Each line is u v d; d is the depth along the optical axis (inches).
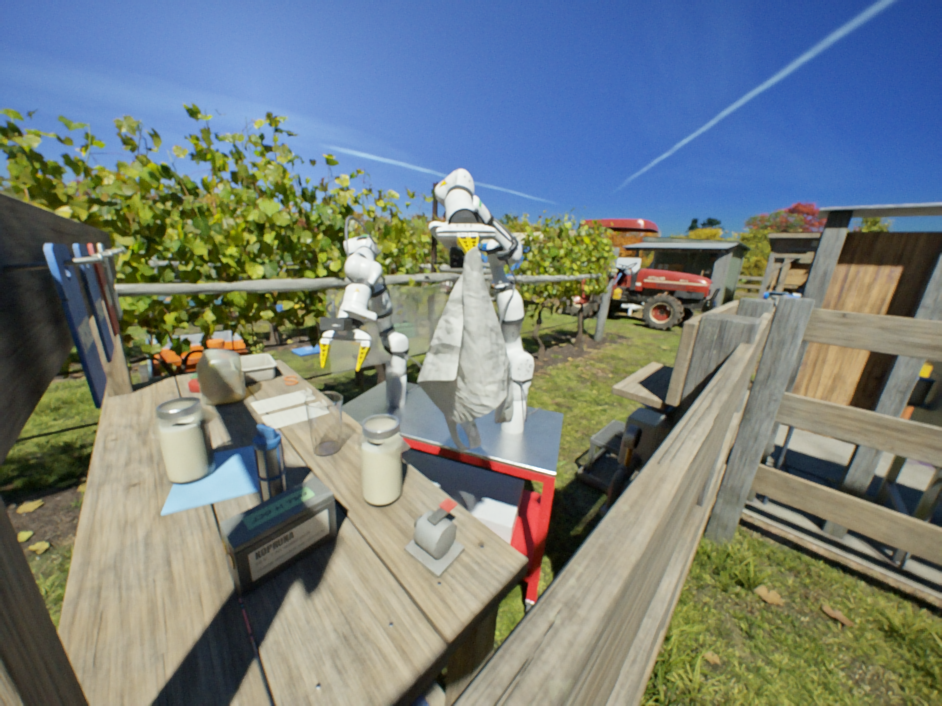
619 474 36.18
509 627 46.80
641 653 16.95
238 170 65.37
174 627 16.44
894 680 41.98
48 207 50.03
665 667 40.73
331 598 18.33
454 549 21.52
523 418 50.22
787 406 55.75
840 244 59.54
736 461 58.83
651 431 37.81
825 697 39.50
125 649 15.38
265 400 41.85
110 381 40.49
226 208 59.58
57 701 8.00
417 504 25.73
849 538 65.49
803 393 68.39
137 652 15.30
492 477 60.66
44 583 49.19
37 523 58.49
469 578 19.92
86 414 98.62
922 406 63.81
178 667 14.85
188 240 58.20
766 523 69.14
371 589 18.96
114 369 40.51
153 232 58.20
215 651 15.55
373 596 18.57
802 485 55.81
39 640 7.86
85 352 8.38
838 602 52.24
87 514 22.99
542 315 323.21
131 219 55.79
